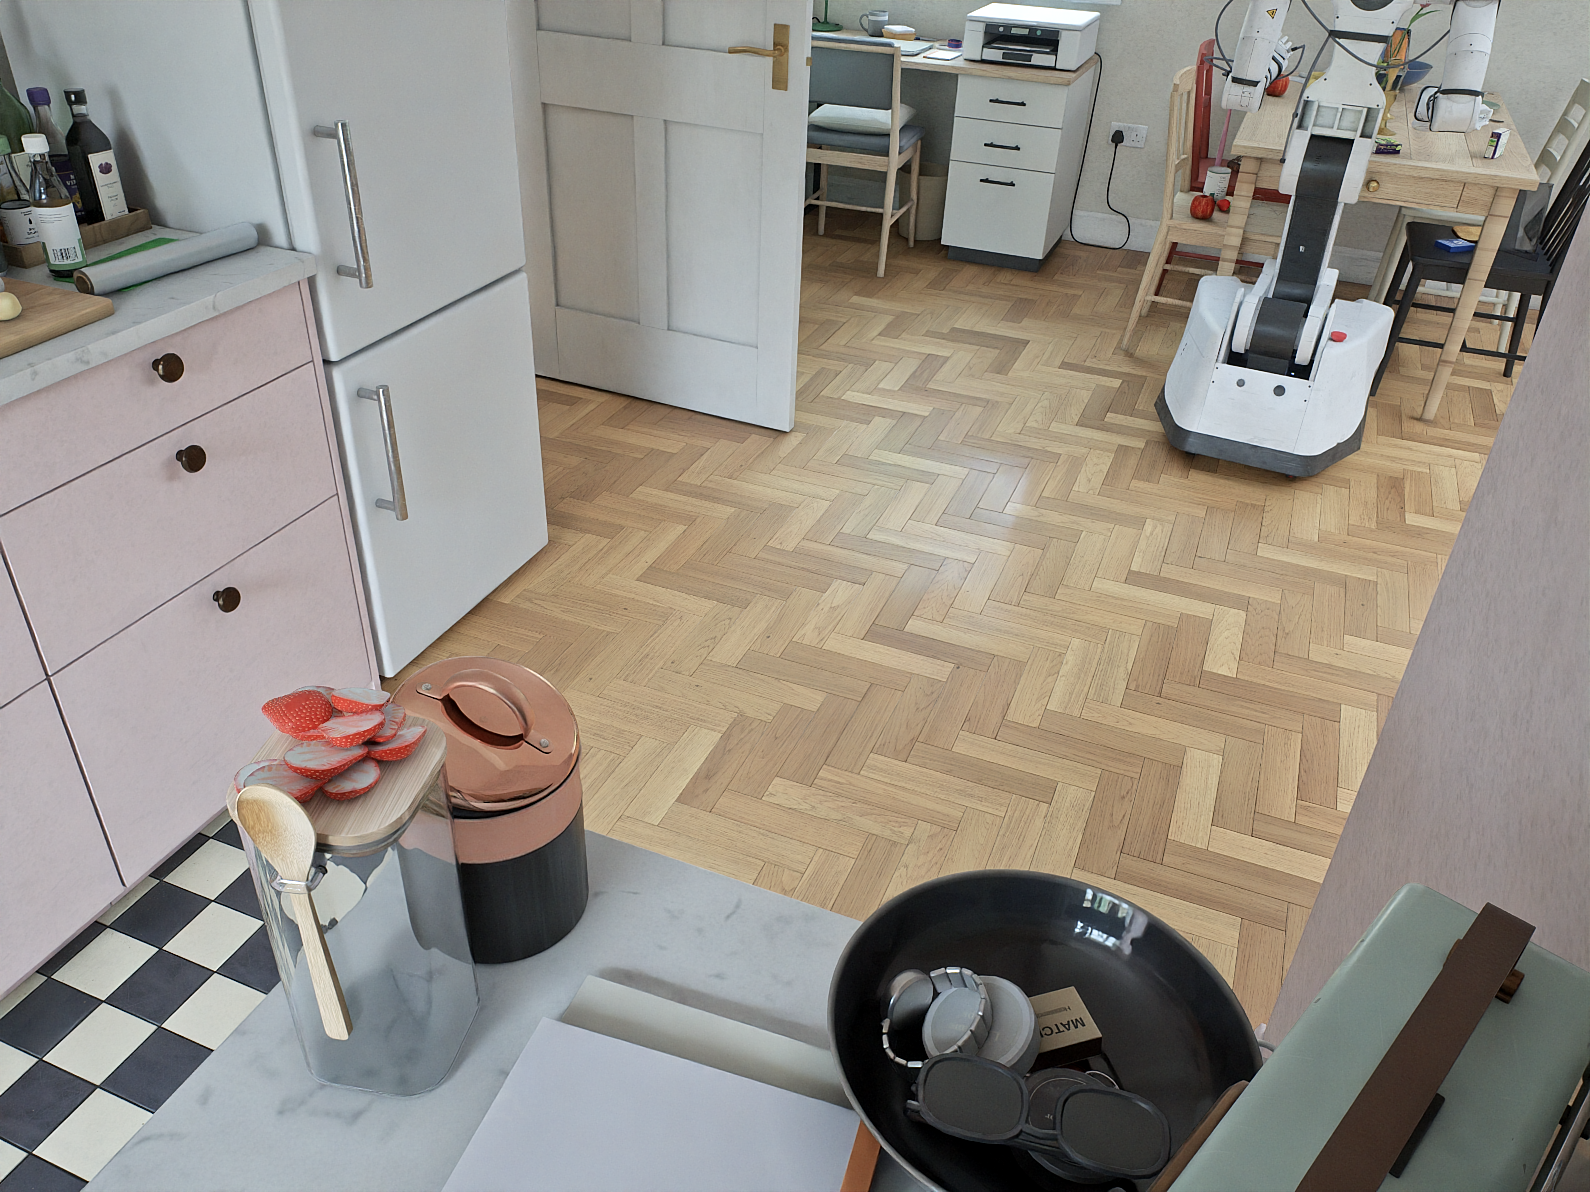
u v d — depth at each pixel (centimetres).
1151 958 73.4
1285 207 406.9
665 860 85.5
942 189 503.8
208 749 200.5
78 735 175.4
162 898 197.7
